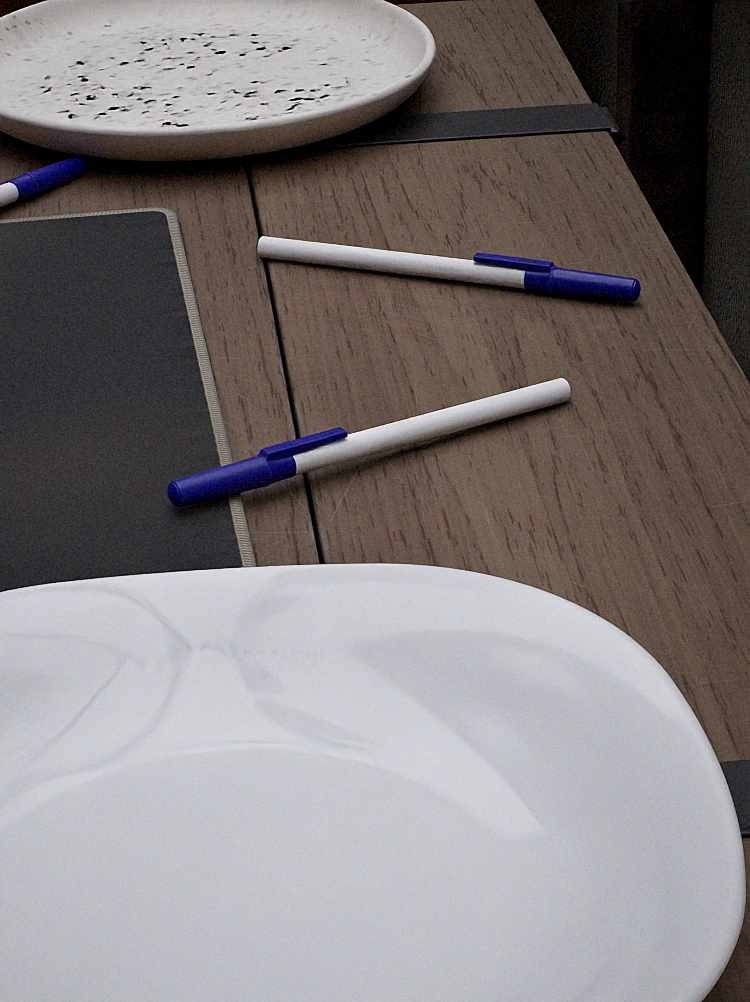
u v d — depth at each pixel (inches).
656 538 30.18
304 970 22.64
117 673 26.24
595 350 34.87
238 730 25.97
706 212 52.91
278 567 26.91
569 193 40.05
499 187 40.37
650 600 28.91
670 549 29.93
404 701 25.93
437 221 39.18
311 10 47.07
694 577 29.34
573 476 31.63
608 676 24.99
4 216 39.87
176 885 23.79
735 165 50.05
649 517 30.64
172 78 44.51
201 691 26.26
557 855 23.81
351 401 33.68
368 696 26.06
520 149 41.85
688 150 52.31
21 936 23.18
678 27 51.07
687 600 28.89
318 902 23.50
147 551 29.96
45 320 35.95
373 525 30.66
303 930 23.14
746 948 23.34
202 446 32.33
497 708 25.47
